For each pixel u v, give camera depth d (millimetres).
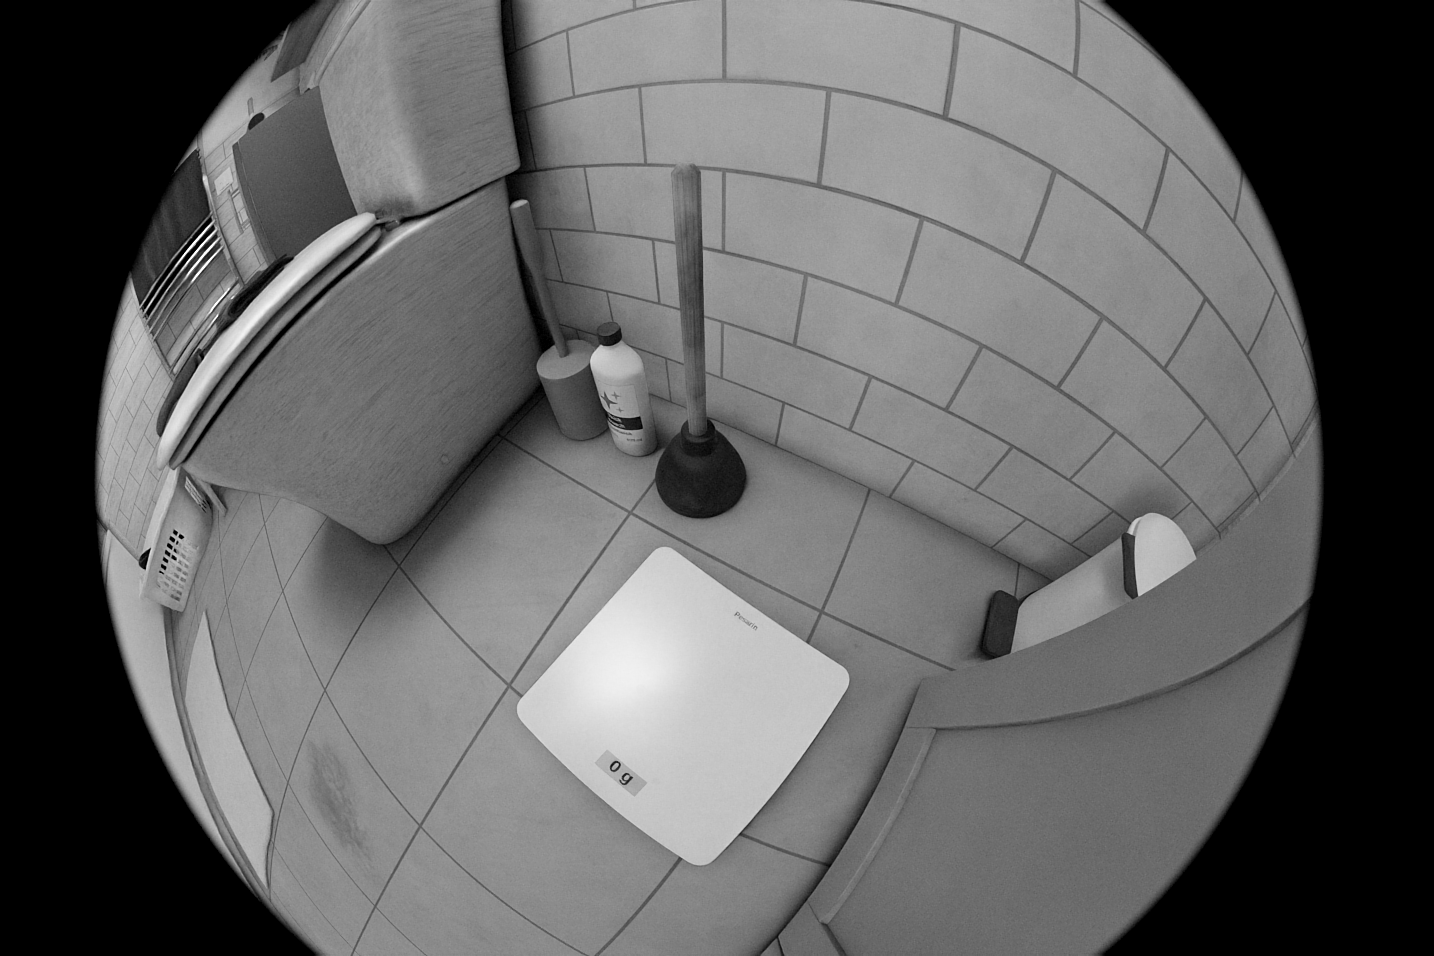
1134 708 72
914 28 114
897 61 149
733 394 576
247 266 485
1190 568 66
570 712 381
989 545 504
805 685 400
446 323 421
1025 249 215
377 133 196
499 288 483
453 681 407
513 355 594
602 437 632
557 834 306
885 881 154
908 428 446
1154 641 76
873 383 428
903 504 554
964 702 227
